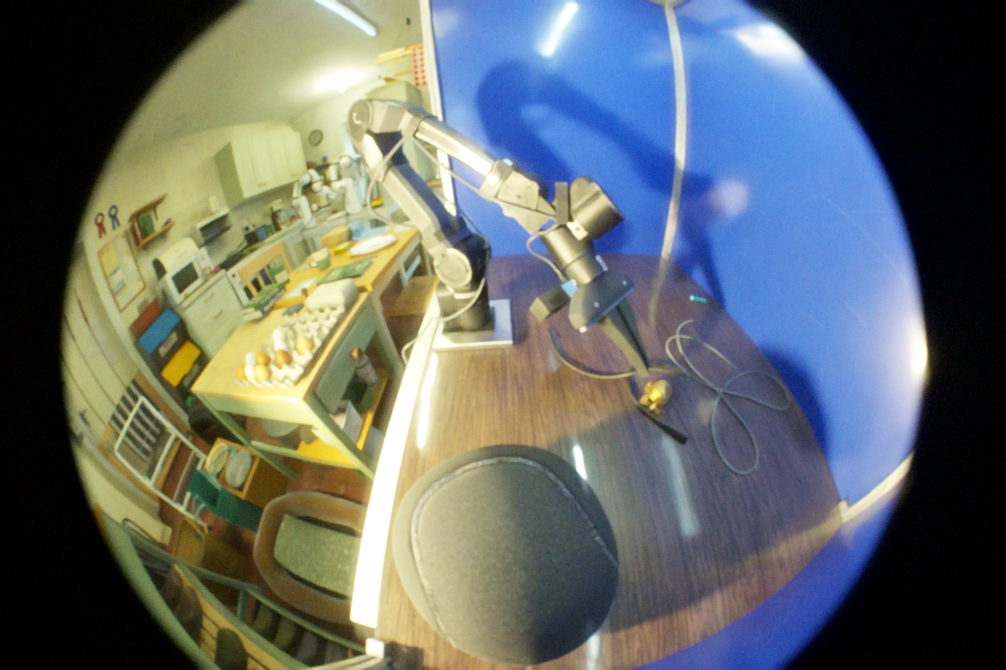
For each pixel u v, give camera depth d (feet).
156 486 2.152
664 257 2.280
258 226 5.658
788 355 0.916
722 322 1.430
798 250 0.718
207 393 1.655
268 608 1.403
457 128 1.638
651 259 2.244
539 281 1.977
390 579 0.610
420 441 1.037
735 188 1.105
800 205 0.590
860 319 0.330
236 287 4.650
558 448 0.962
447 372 1.330
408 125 0.822
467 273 1.206
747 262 1.208
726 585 0.392
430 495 0.464
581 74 1.238
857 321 0.353
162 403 2.940
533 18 0.871
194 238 3.533
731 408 0.925
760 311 1.155
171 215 2.661
